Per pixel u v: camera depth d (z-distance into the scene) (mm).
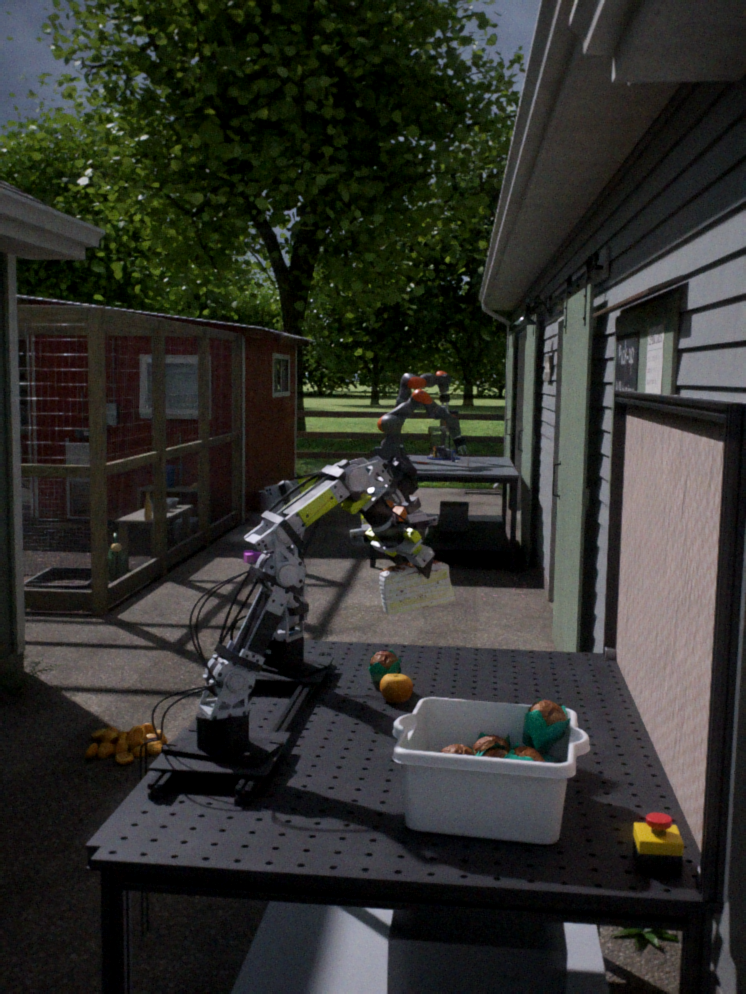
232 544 10031
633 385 3996
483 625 6924
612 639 2869
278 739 2078
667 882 1587
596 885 1579
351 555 9526
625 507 2738
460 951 2208
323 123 25676
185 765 1933
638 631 2443
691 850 1696
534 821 1696
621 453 2807
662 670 2101
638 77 2602
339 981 2445
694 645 1788
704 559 1726
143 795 1888
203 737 1983
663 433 2171
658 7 2110
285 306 28353
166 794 1879
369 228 27039
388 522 2111
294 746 2141
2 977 2830
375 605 7470
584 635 5512
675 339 3290
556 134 4050
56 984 2802
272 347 12923
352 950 2578
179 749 1987
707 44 2338
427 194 25564
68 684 5478
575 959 2554
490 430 31464
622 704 2451
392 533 2124
